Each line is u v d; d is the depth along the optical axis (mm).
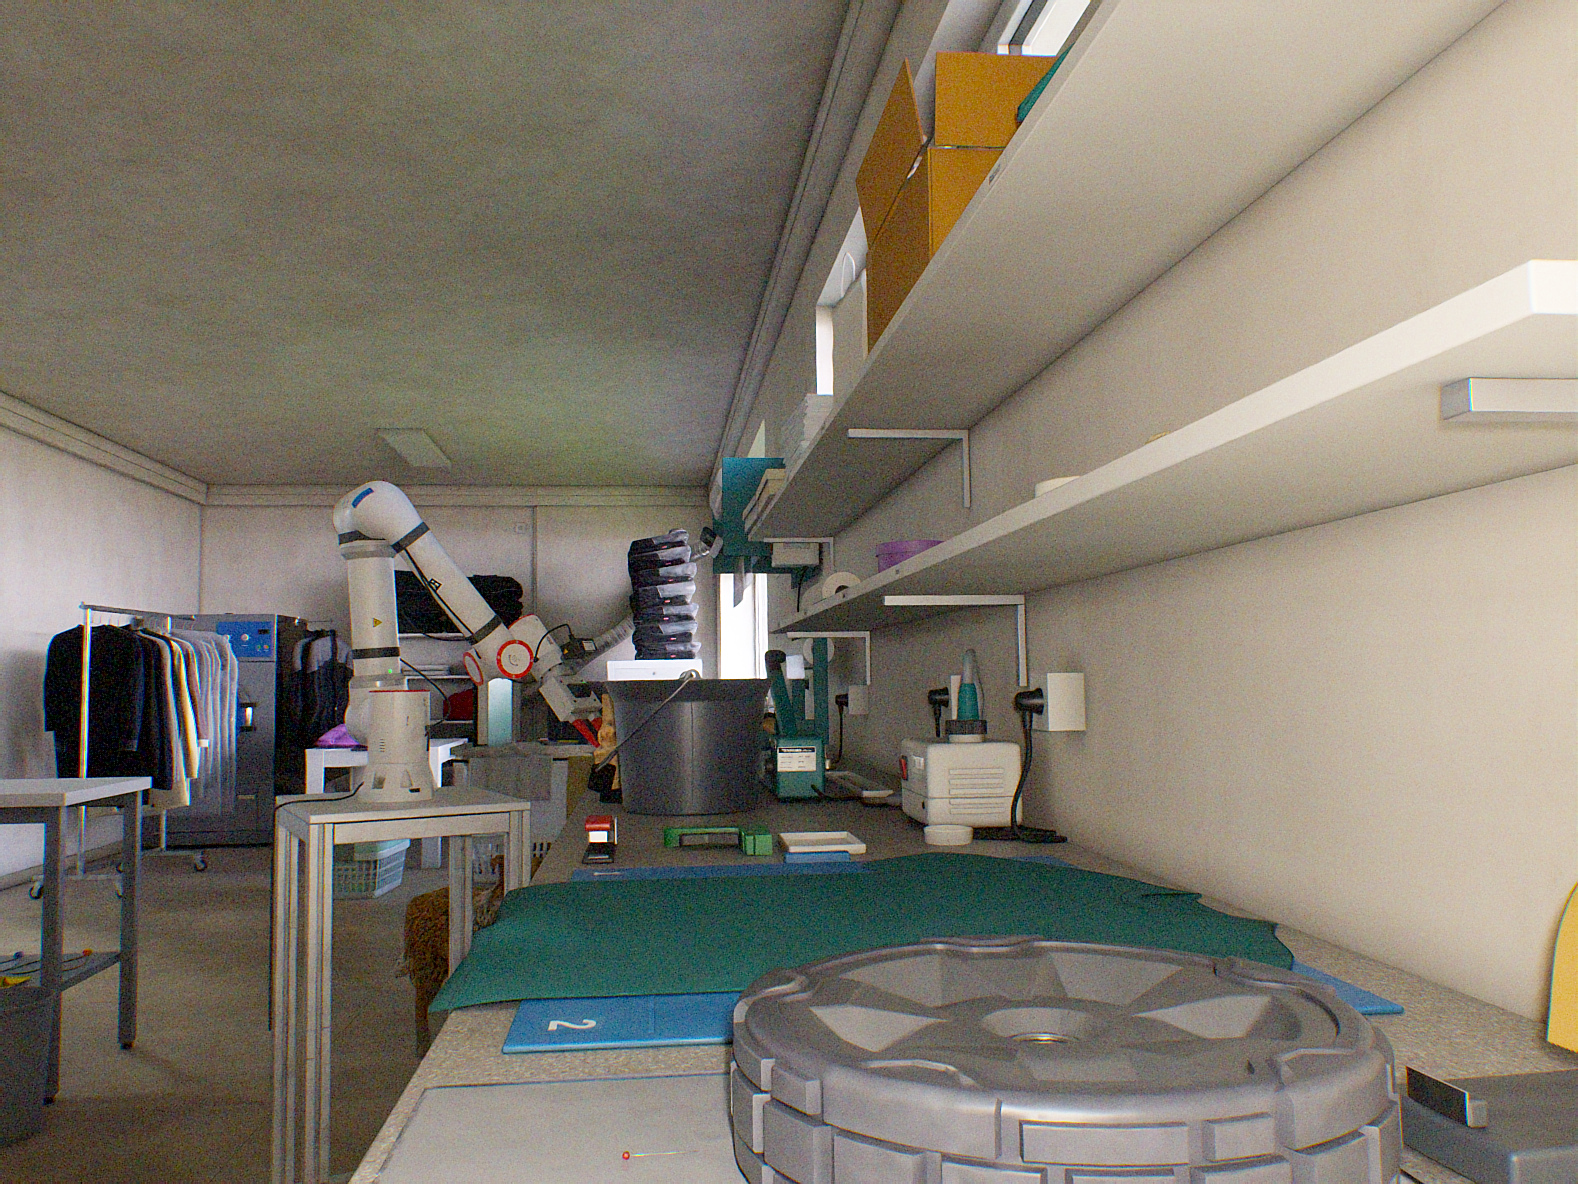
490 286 5167
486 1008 835
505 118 3637
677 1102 642
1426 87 896
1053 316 1505
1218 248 1225
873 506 3118
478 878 5608
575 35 3176
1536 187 786
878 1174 451
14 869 7098
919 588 1705
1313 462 732
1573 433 654
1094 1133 425
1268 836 1132
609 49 3249
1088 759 1597
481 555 10306
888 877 1308
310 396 7075
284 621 8973
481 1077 688
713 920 1083
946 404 1979
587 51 3258
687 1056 722
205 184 4083
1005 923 1053
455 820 2211
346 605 10159
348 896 6476
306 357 6239
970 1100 438
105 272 4929
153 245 4637
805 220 4027
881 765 3031
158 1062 3686
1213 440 677
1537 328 452
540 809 6108
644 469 9646
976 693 1892
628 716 2063
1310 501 898
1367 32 848
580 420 7819
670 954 950
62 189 4107
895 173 1570
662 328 5814
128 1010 3835
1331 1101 448
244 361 6299
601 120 3658
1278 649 1112
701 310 5541
